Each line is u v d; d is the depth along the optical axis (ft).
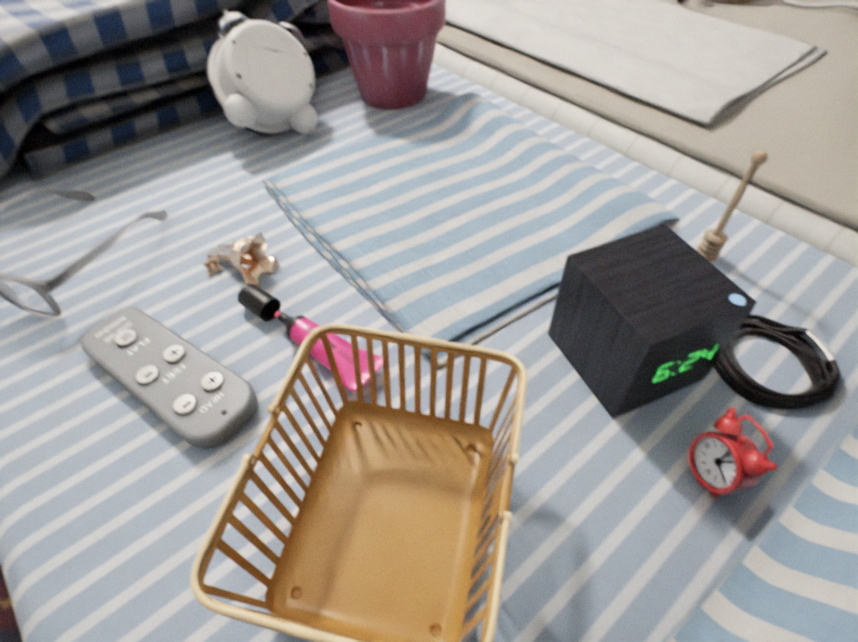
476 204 1.759
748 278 1.538
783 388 1.281
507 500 0.840
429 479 1.126
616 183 1.770
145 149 2.057
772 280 1.529
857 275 1.539
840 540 0.824
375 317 1.454
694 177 1.944
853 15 2.791
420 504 1.090
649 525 1.068
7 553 1.066
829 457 0.958
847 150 1.919
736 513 1.082
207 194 1.850
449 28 2.751
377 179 1.863
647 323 1.049
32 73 1.764
